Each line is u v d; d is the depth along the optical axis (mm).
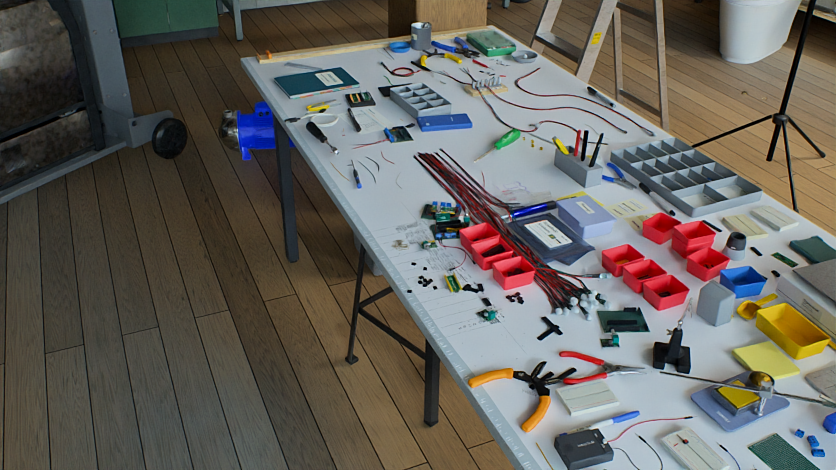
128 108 3393
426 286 1459
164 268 2801
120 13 4613
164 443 2108
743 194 1763
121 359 2390
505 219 1665
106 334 2489
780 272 1508
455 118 2065
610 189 1780
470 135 2015
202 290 2692
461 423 2181
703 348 1317
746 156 3600
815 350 1294
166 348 2435
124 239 2959
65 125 3115
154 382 2307
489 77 2360
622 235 1616
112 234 2988
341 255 2881
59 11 2955
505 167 1867
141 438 2122
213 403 2237
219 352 2422
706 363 1285
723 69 4554
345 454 2082
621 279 1484
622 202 1730
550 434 1152
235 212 3134
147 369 2354
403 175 1828
